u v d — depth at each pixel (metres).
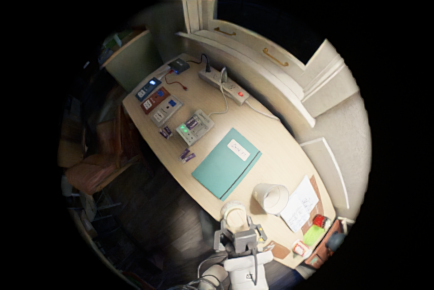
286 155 0.376
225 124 0.392
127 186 1.058
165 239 0.970
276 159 0.374
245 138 0.371
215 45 0.299
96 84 1.369
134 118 0.398
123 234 0.941
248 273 0.112
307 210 0.328
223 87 0.379
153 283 0.756
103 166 0.467
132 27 0.399
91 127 1.184
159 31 0.396
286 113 0.352
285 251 0.275
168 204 1.042
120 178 1.071
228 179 0.352
